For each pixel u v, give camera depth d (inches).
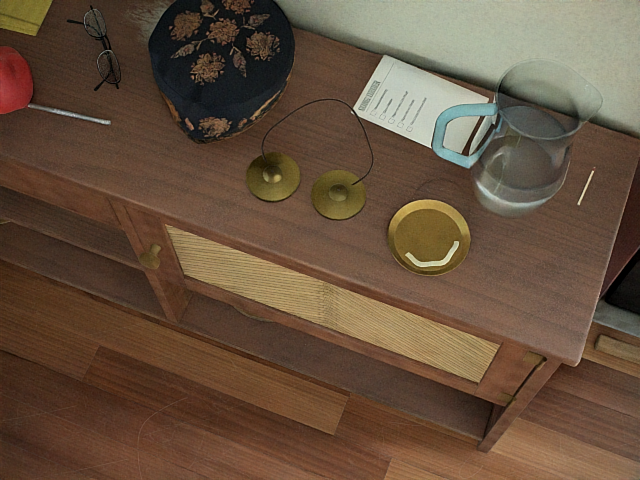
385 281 44.71
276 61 46.09
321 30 51.10
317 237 45.61
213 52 45.79
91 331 70.38
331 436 67.24
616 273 61.88
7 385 68.82
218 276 54.40
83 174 47.01
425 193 46.49
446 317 44.27
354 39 50.69
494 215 46.00
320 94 48.73
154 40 46.73
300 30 50.29
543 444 66.92
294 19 51.13
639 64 43.86
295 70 49.31
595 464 66.35
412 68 49.23
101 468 66.45
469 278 44.74
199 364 69.35
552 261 45.05
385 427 67.47
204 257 52.29
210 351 69.73
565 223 45.82
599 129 47.83
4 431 67.50
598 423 67.48
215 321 67.12
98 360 69.52
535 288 44.52
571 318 43.93
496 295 44.40
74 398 68.42
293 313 55.30
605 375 68.84
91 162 47.27
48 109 48.19
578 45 44.30
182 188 46.68
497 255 45.19
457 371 53.41
